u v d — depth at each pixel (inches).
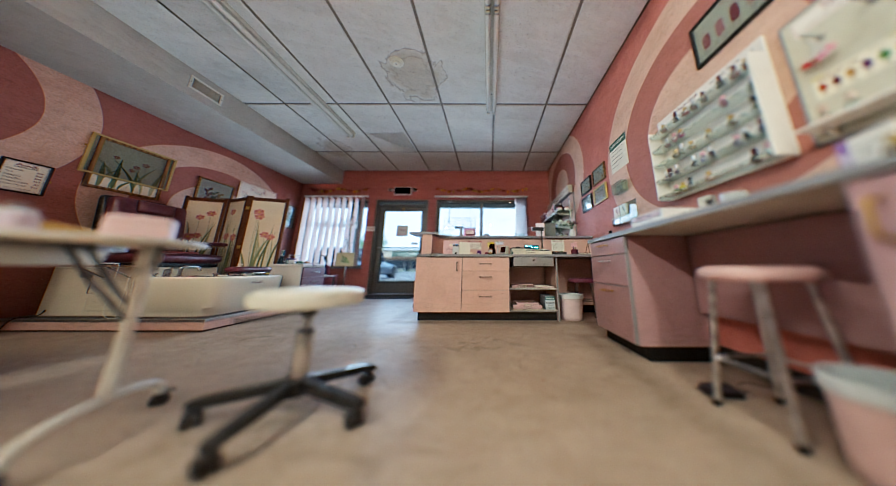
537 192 189.80
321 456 23.72
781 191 24.15
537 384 38.57
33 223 24.07
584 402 33.39
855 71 30.49
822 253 31.67
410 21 76.53
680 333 49.22
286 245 175.20
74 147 85.60
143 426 28.17
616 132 89.08
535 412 31.05
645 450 24.58
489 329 73.47
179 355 51.11
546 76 98.23
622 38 82.01
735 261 42.85
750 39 43.35
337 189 188.94
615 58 89.97
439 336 65.78
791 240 34.92
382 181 191.63
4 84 73.22
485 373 42.59
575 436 26.61
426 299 85.72
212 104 101.49
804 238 33.48
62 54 75.63
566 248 108.79
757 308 35.13
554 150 159.62
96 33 71.52
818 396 34.01
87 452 24.18
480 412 31.03
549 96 109.92
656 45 67.83
